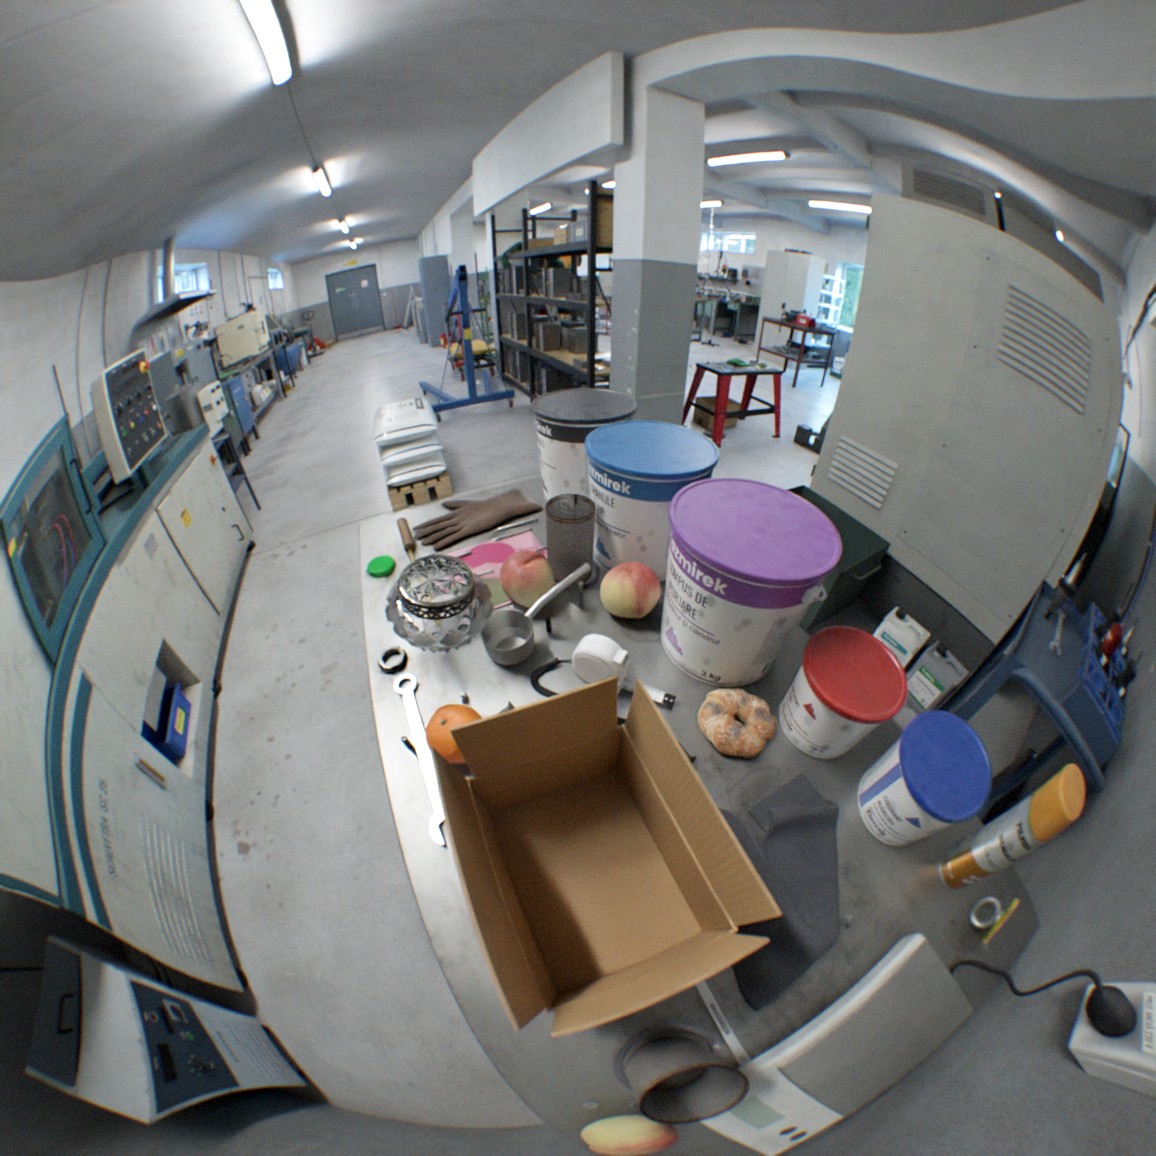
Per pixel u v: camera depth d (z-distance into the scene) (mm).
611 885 319
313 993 566
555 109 1536
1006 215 417
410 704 464
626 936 282
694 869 266
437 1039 557
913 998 143
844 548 1639
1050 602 636
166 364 1623
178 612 1154
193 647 1207
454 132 2079
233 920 658
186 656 1137
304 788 1094
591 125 1392
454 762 398
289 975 586
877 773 346
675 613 477
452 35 469
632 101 1234
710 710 447
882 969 196
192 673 1151
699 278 8520
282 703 1336
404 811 369
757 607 388
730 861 214
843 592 1460
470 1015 217
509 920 222
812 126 1441
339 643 1587
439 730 400
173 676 1102
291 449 3327
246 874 810
